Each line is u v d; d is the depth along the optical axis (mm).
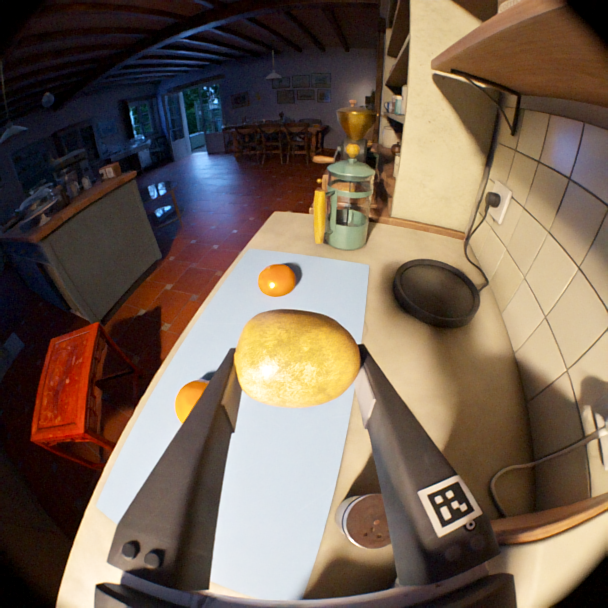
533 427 225
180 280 1917
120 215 1483
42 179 4667
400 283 449
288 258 529
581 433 130
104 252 1415
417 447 57
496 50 126
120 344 1432
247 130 4338
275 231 625
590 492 75
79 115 3172
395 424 66
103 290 1463
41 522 361
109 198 1338
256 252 549
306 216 687
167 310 1669
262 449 256
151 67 3035
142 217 1711
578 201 180
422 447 57
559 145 193
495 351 340
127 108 4356
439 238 607
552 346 232
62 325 1538
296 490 220
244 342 83
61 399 623
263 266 510
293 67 4257
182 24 1577
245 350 81
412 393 304
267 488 222
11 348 1272
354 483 226
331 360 78
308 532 184
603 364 128
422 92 420
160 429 264
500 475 197
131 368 1166
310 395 78
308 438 266
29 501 422
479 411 270
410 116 475
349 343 84
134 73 3097
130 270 1707
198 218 2787
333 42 3301
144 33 1459
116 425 1021
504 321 381
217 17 1532
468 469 215
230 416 83
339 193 467
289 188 3410
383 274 491
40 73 943
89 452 869
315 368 76
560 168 206
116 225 1470
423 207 637
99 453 881
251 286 465
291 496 215
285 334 80
